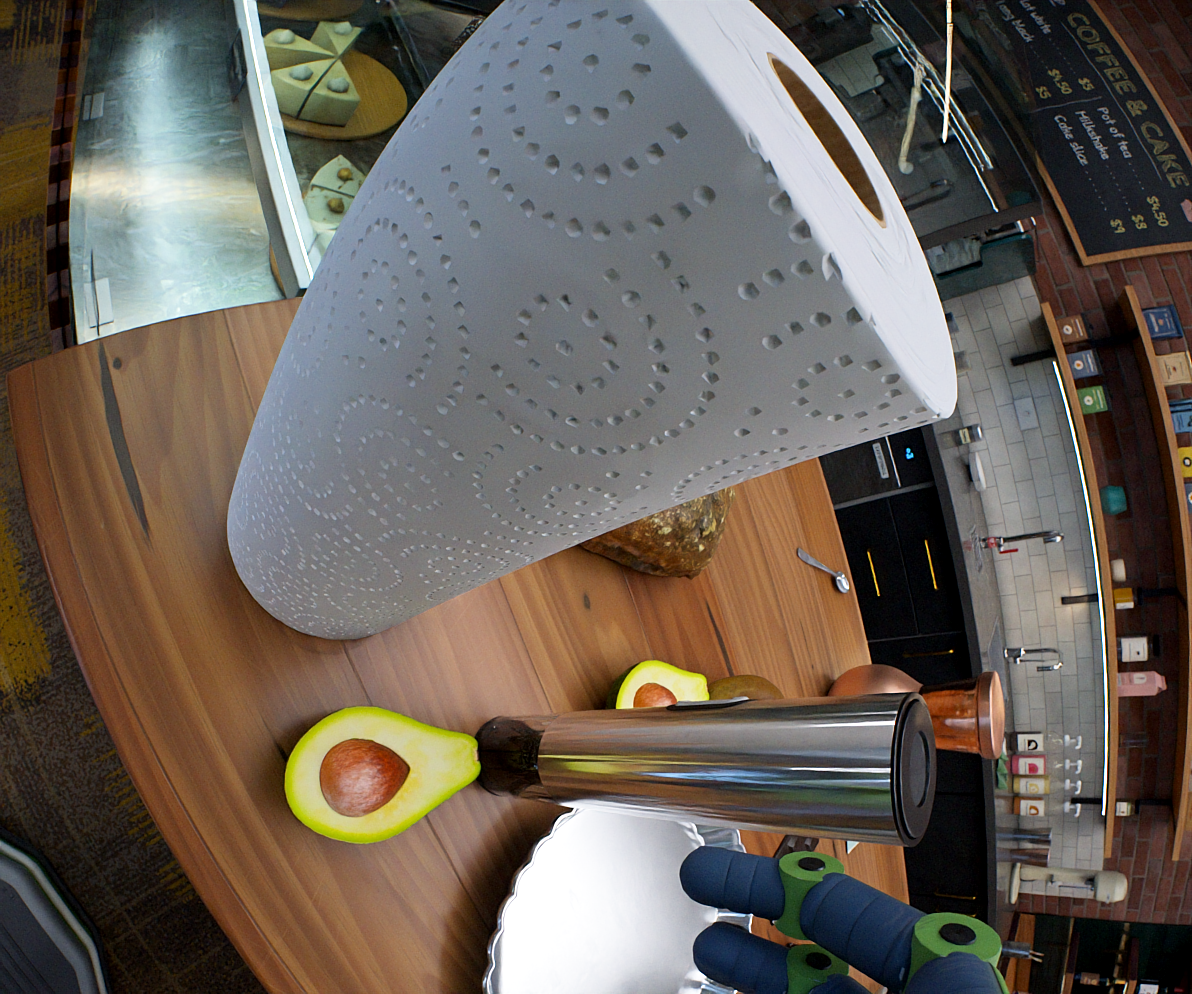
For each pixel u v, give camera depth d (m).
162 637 0.209
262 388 0.233
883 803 0.150
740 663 0.524
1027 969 2.565
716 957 0.117
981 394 1.659
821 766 0.164
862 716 0.161
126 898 0.788
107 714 0.191
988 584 1.771
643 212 0.052
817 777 0.165
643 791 0.223
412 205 0.065
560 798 0.273
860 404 0.075
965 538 1.499
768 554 0.570
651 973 0.427
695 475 0.105
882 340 0.060
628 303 0.065
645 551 0.376
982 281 1.331
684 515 0.356
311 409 0.114
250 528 0.187
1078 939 2.237
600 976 0.389
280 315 0.234
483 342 0.078
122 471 0.189
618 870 0.404
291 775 0.225
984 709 0.505
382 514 0.133
